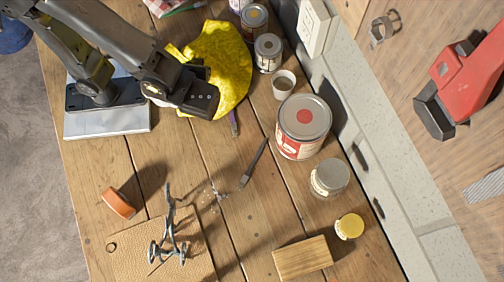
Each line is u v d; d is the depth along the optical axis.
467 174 0.455
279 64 0.955
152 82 0.655
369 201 0.861
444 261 0.623
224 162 0.893
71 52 0.720
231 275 0.811
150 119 0.931
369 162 0.781
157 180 0.885
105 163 0.903
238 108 0.937
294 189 0.867
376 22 0.490
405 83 0.517
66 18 0.576
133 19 1.034
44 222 1.728
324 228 0.836
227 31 0.975
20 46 2.017
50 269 1.659
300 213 0.849
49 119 1.895
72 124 0.921
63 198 1.761
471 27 0.367
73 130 0.916
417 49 0.464
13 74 1.988
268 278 0.807
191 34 1.012
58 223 1.724
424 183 0.600
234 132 0.910
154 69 0.655
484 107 0.389
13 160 1.831
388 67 0.544
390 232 0.806
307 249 0.794
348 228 0.773
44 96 1.938
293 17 0.912
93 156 0.909
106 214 0.863
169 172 0.890
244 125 0.922
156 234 0.841
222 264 0.819
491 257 0.462
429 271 0.690
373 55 0.573
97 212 0.865
